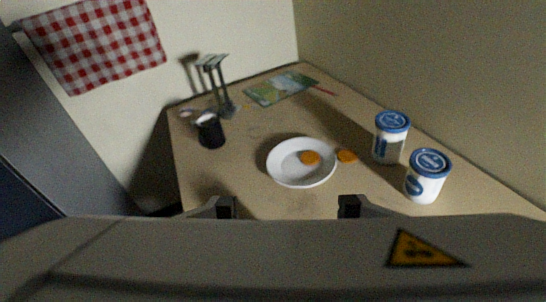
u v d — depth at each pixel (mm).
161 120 1241
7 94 698
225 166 756
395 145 603
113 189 1217
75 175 924
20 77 785
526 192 502
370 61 840
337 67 1042
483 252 64
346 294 56
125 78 1062
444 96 621
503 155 526
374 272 60
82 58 887
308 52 1225
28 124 751
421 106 706
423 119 716
